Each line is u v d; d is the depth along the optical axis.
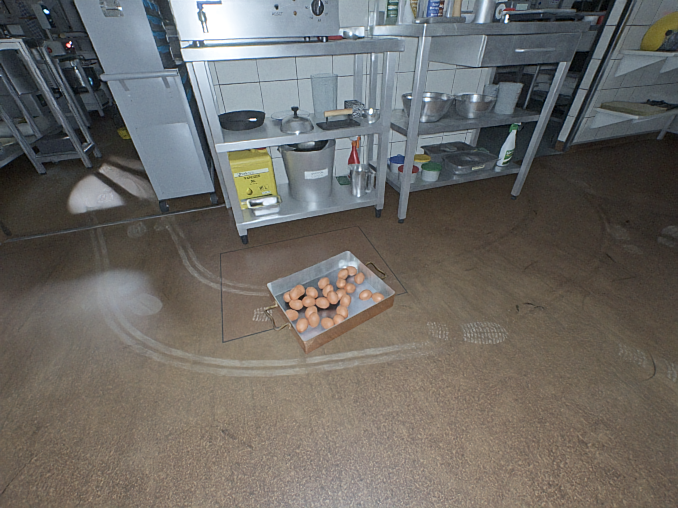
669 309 1.122
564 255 1.400
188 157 1.698
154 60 1.408
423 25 1.101
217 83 1.441
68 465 0.754
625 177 2.094
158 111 1.524
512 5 1.511
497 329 1.067
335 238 1.554
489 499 0.683
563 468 0.727
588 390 0.881
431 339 1.040
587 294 1.195
